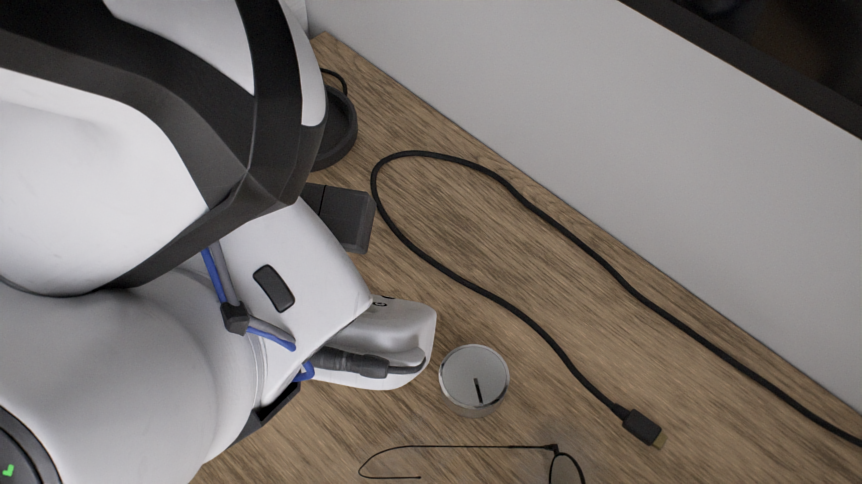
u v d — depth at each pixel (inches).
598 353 23.68
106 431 9.45
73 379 9.42
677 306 24.59
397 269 25.29
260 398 13.94
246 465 21.76
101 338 10.30
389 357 16.00
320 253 14.11
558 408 22.71
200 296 13.16
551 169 26.38
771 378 23.26
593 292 24.85
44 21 7.01
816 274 20.76
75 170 9.52
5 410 8.66
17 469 8.66
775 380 23.22
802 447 22.11
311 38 32.94
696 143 21.00
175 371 11.03
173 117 8.80
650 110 21.48
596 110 23.03
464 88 27.16
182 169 9.58
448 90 27.94
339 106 28.88
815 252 20.33
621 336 24.00
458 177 27.38
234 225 10.85
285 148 10.06
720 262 23.16
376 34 29.12
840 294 20.58
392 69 29.80
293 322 14.00
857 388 22.24
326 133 28.16
